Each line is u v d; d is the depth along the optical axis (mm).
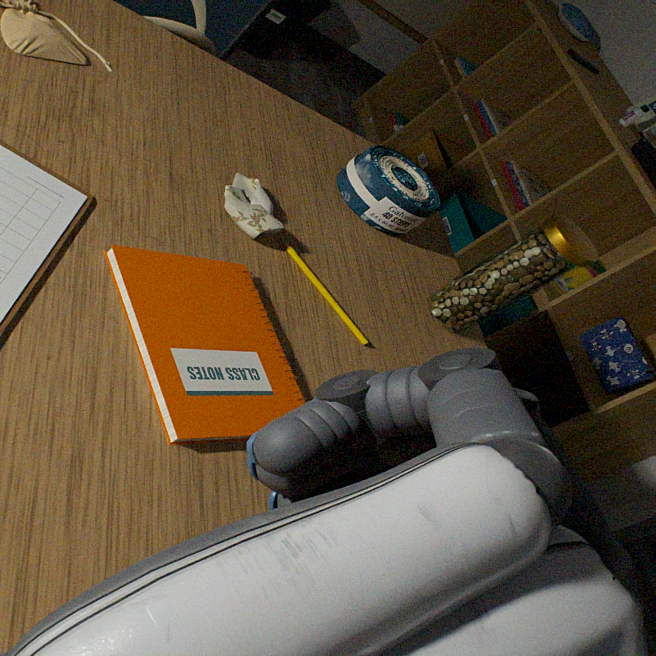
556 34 2608
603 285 2100
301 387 764
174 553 132
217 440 652
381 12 3226
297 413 203
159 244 758
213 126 957
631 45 2856
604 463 2216
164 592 123
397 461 226
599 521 167
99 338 639
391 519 133
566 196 2320
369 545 129
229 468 643
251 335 744
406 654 131
